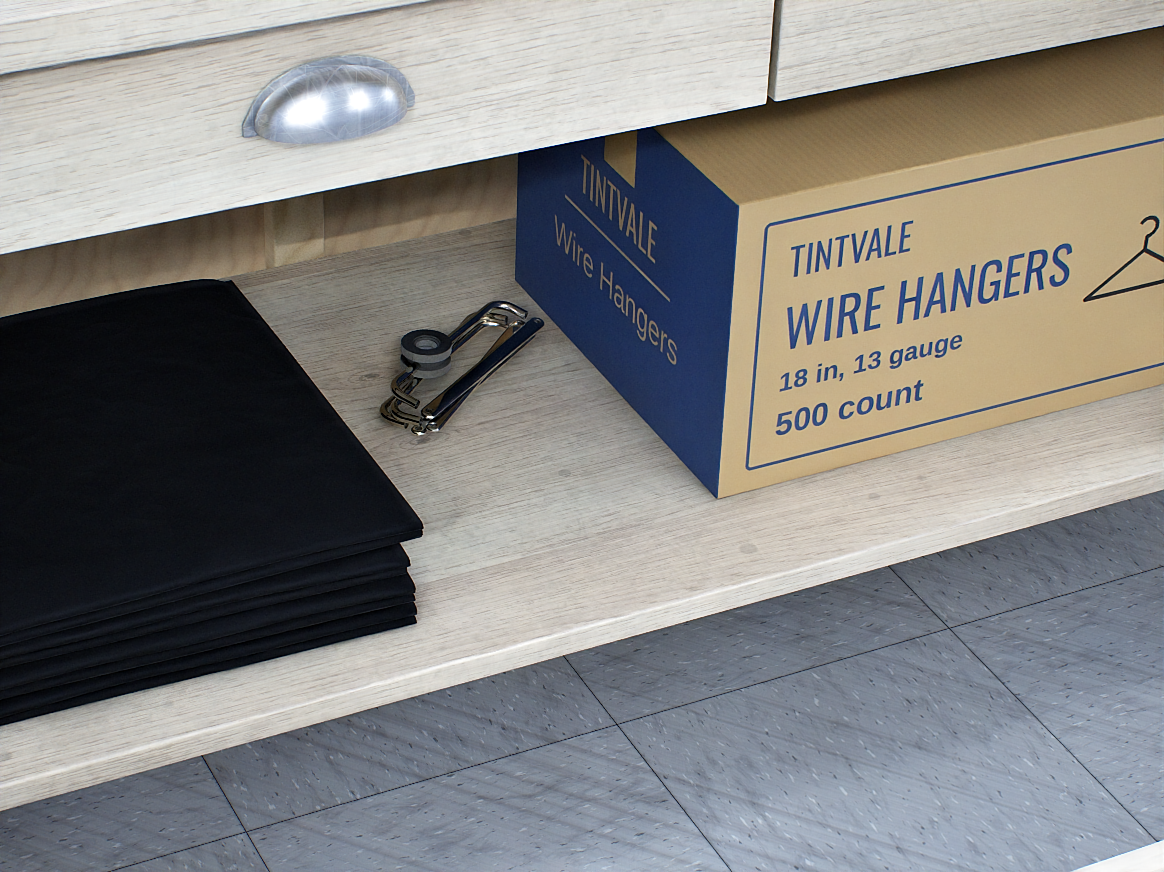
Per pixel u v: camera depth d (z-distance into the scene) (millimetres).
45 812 2045
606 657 2224
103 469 1848
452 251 2277
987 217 1968
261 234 2304
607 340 2101
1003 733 2162
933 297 1984
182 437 1883
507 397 2095
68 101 1485
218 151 1543
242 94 1531
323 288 2220
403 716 2153
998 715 2180
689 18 1641
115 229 1538
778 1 1672
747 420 1964
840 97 1999
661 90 1659
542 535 1947
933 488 2013
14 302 2231
